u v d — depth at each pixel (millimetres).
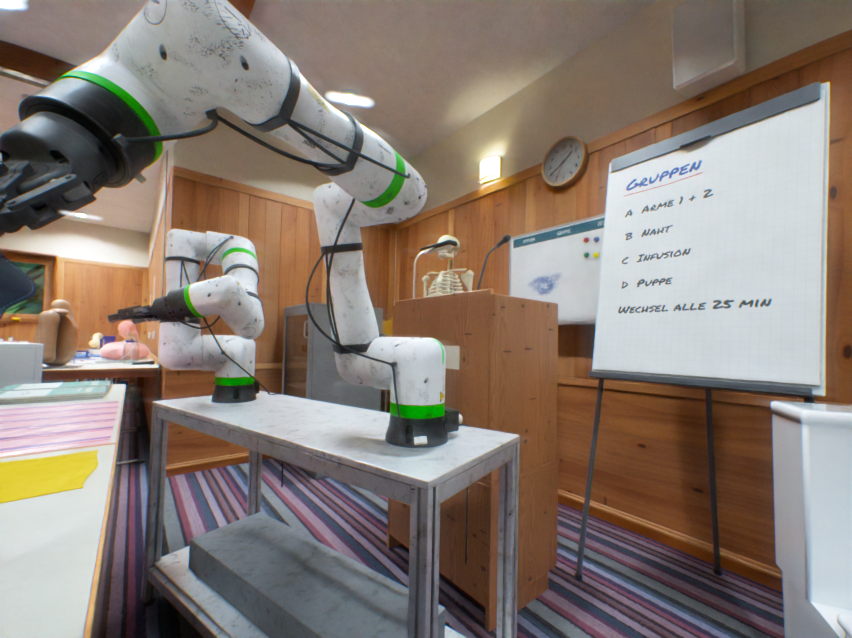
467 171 3001
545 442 1453
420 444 834
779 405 963
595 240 2091
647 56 1960
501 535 950
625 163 1674
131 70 434
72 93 390
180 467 2602
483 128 2876
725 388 1207
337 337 917
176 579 1255
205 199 2721
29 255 5676
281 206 3071
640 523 1893
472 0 1947
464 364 1370
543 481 1443
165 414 1300
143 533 1826
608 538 1851
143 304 6348
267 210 2997
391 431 870
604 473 2059
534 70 2423
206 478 2538
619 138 2047
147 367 2825
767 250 1237
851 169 1395
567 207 2291
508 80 2517
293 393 3029
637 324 1507
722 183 1373
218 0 409
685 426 1767
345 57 2347
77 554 397
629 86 2024
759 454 1562
